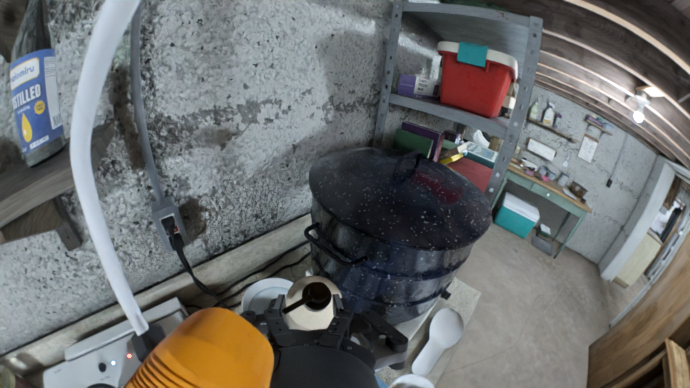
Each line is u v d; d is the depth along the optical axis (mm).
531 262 1817
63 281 179
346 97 629
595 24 324
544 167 2101
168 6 201
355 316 171
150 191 329
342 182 346
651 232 884
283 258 638
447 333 453
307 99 531
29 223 76
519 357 960
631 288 1136
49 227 124
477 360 1011
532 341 1045
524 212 2081
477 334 1186
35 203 59
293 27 401
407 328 408
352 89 629
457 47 533
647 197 882
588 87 980
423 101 613
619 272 1283
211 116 372
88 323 210
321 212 345
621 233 1308
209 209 452
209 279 476
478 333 1192
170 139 324
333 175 367
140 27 187
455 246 265
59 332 135
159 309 325
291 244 672
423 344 434
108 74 183
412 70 824
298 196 669
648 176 894
